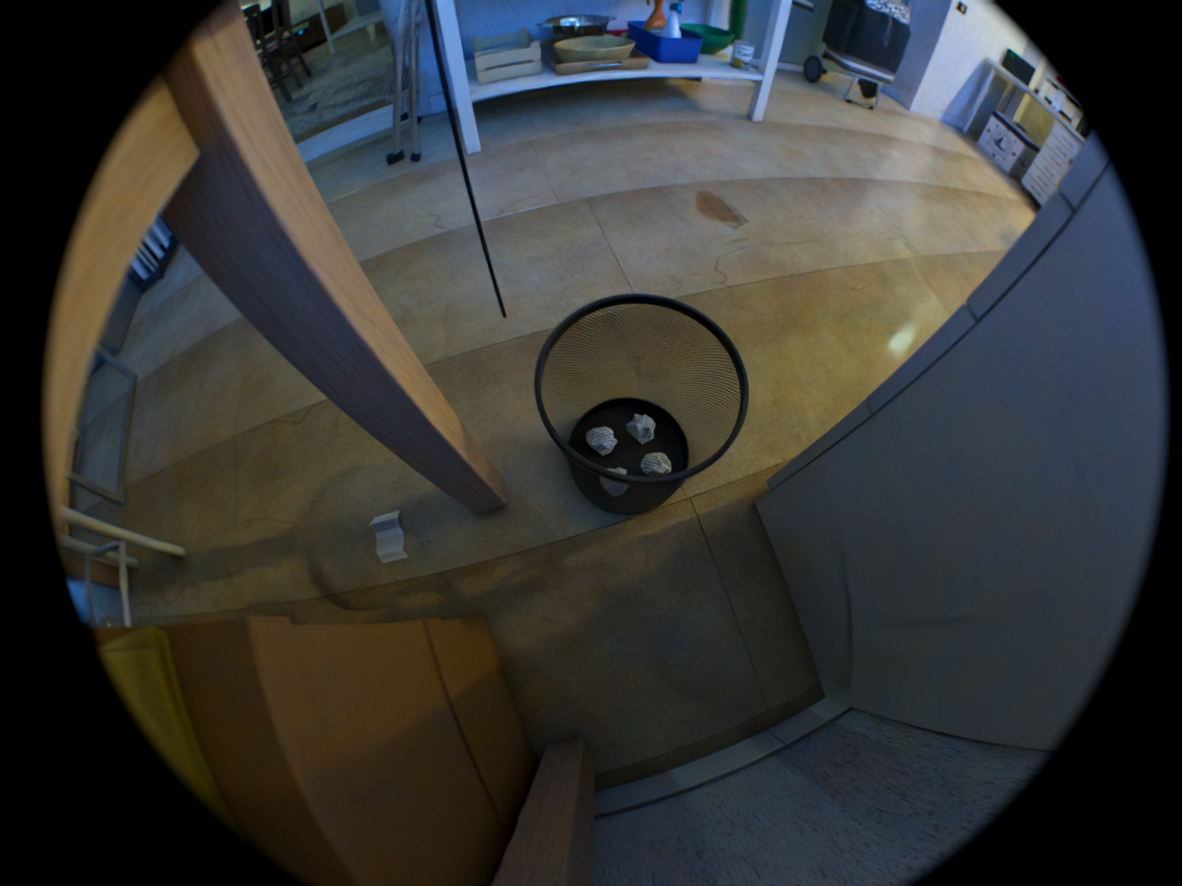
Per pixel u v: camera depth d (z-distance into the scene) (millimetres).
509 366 781
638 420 701
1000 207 1285
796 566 573
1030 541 179
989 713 191
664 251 918
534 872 168
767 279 894
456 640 427
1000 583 207
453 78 860
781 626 587
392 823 143
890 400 327
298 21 2506
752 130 1233
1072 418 138
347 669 207
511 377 771
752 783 373
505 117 1233
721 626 591
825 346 819
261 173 117
